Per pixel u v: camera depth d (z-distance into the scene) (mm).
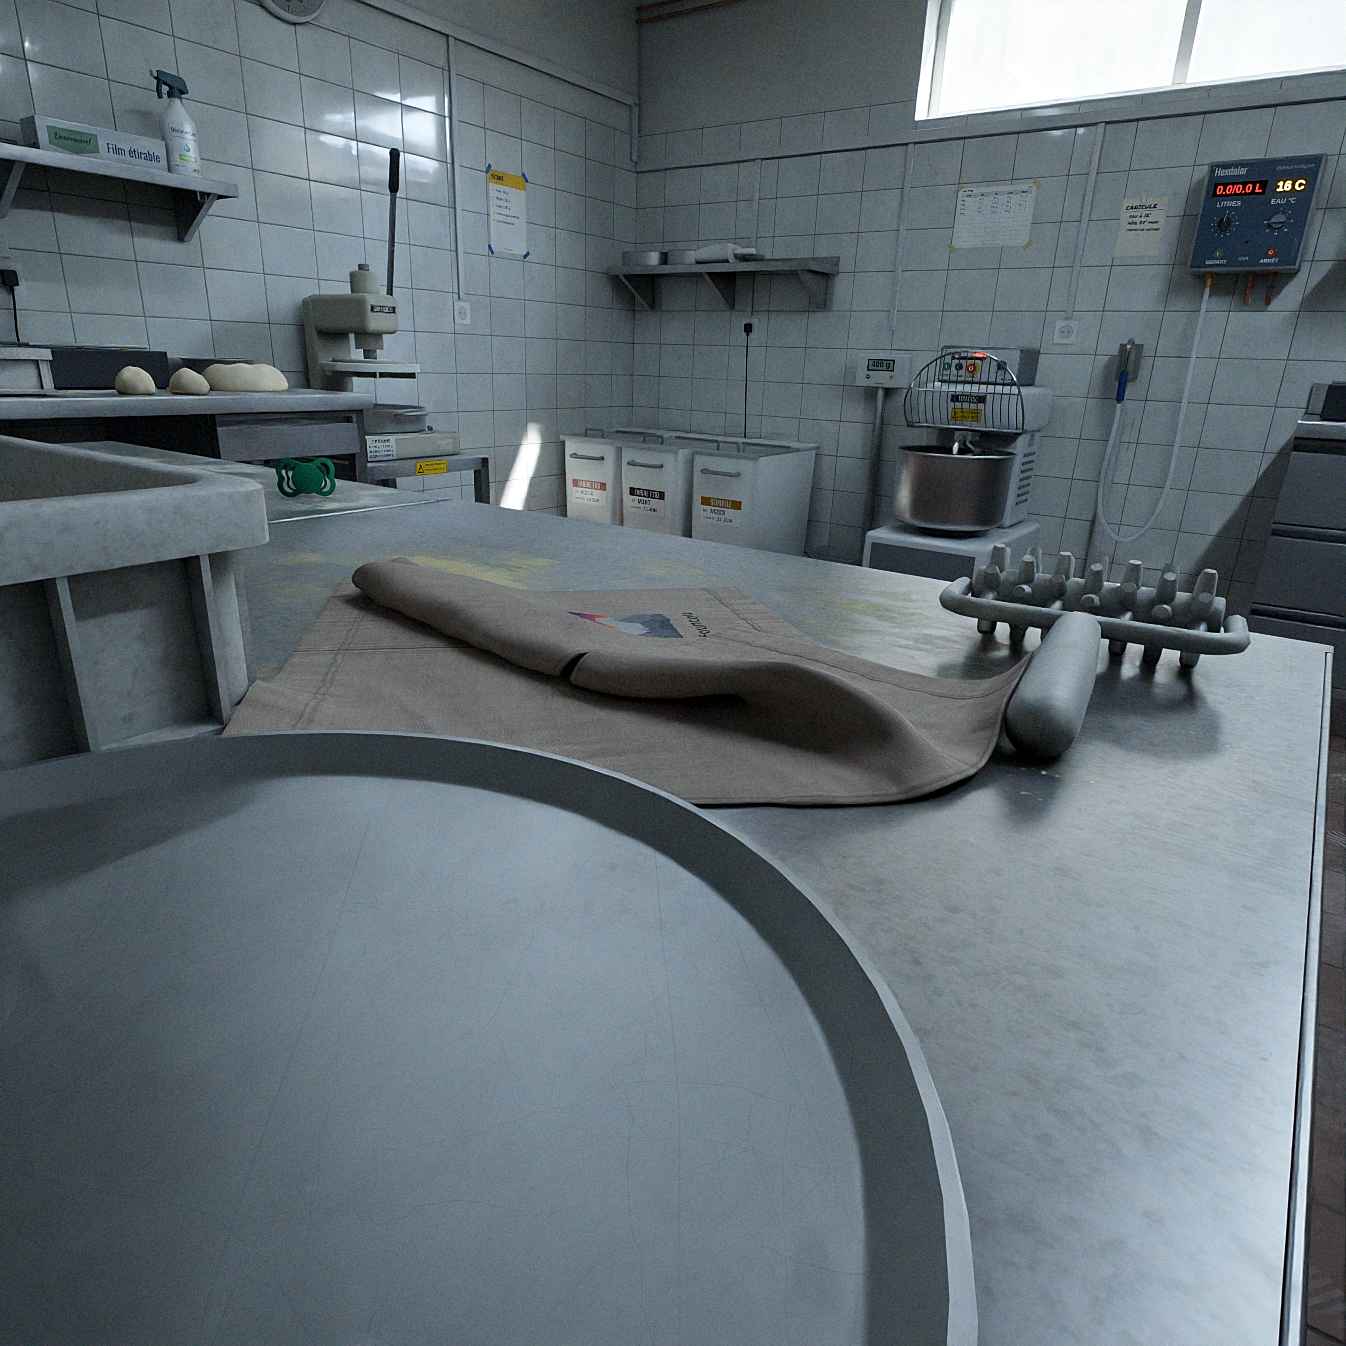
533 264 3886
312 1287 129
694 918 218
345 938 206
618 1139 156
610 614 530
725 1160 152
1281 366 3039
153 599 308
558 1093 165
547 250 3933
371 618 506
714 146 4020
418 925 211
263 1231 137
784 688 371
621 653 405
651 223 4307
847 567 687
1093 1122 186
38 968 192
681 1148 154
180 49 2609
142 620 306
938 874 276
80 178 2482
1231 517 3234
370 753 288
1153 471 3341
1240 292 3052
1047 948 242
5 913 210
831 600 590
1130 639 436
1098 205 3227
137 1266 131
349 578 602
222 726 329
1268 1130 186
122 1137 152
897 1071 162
